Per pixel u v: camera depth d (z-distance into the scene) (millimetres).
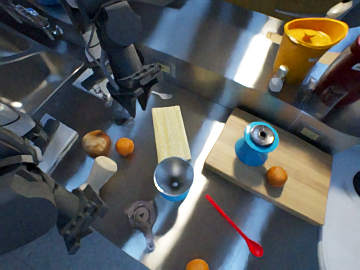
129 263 1244
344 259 519
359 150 687
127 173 641
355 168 651
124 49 338
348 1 968
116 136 713
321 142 641
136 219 568
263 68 699
